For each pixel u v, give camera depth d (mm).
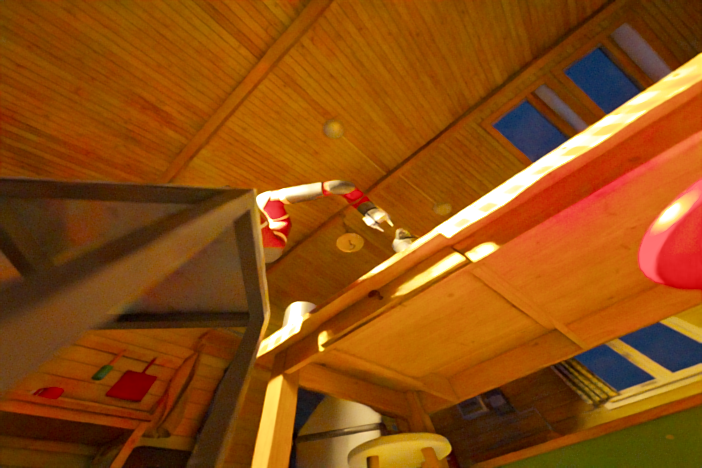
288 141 2084
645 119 490
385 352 724
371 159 2414
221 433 347
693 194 281
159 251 182
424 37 1805
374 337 677
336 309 721
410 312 631
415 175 2578
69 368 1541
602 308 843
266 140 2032
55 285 120
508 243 514
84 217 437
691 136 418
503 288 592
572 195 492
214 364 2143
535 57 2119
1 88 1442
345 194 1010
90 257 150
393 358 746
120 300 147
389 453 648
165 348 1997
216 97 1739
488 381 910
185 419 1698
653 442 683
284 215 1183
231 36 1538
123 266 148
